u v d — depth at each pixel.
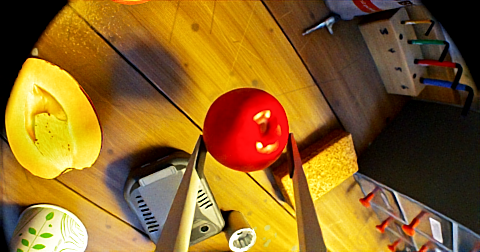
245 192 0.280
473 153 0.207
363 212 0.382
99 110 0.191
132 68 0.188
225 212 0.281
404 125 0.300
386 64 0.258
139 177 0.199
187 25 0.189
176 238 0.112
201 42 0.199
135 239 0.252
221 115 0.132
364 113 0.299
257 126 0.132
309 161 0.260
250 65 0.223
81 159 0.169
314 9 0.221
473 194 0.187
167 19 0.182
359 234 0.404
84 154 0.169
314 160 0.262
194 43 0.198
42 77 0.137
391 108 0.314
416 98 0.312
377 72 0.281
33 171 0.158
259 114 0.128
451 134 0.240
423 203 0.221
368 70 0.274
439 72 0.245
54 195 0.202
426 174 0.237
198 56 0.203
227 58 0.213
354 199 0.359
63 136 0.158
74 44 0.163
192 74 0.208
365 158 0.314
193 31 0.193
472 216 0.177
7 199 0.184
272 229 0.321
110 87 0.187
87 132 0.164
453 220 0.190
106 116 0.195
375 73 0.280
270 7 0.207
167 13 0.180
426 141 0.261
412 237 0.328
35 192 0.194
